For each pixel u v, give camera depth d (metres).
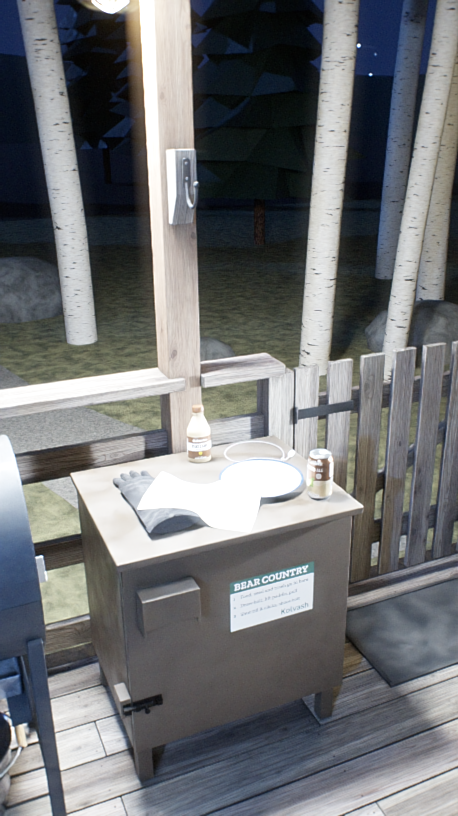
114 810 1.886
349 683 2.311
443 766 2.002
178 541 1.725
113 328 6.421
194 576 1.766
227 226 12.643
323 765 2.013
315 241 4.904
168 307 2.050
